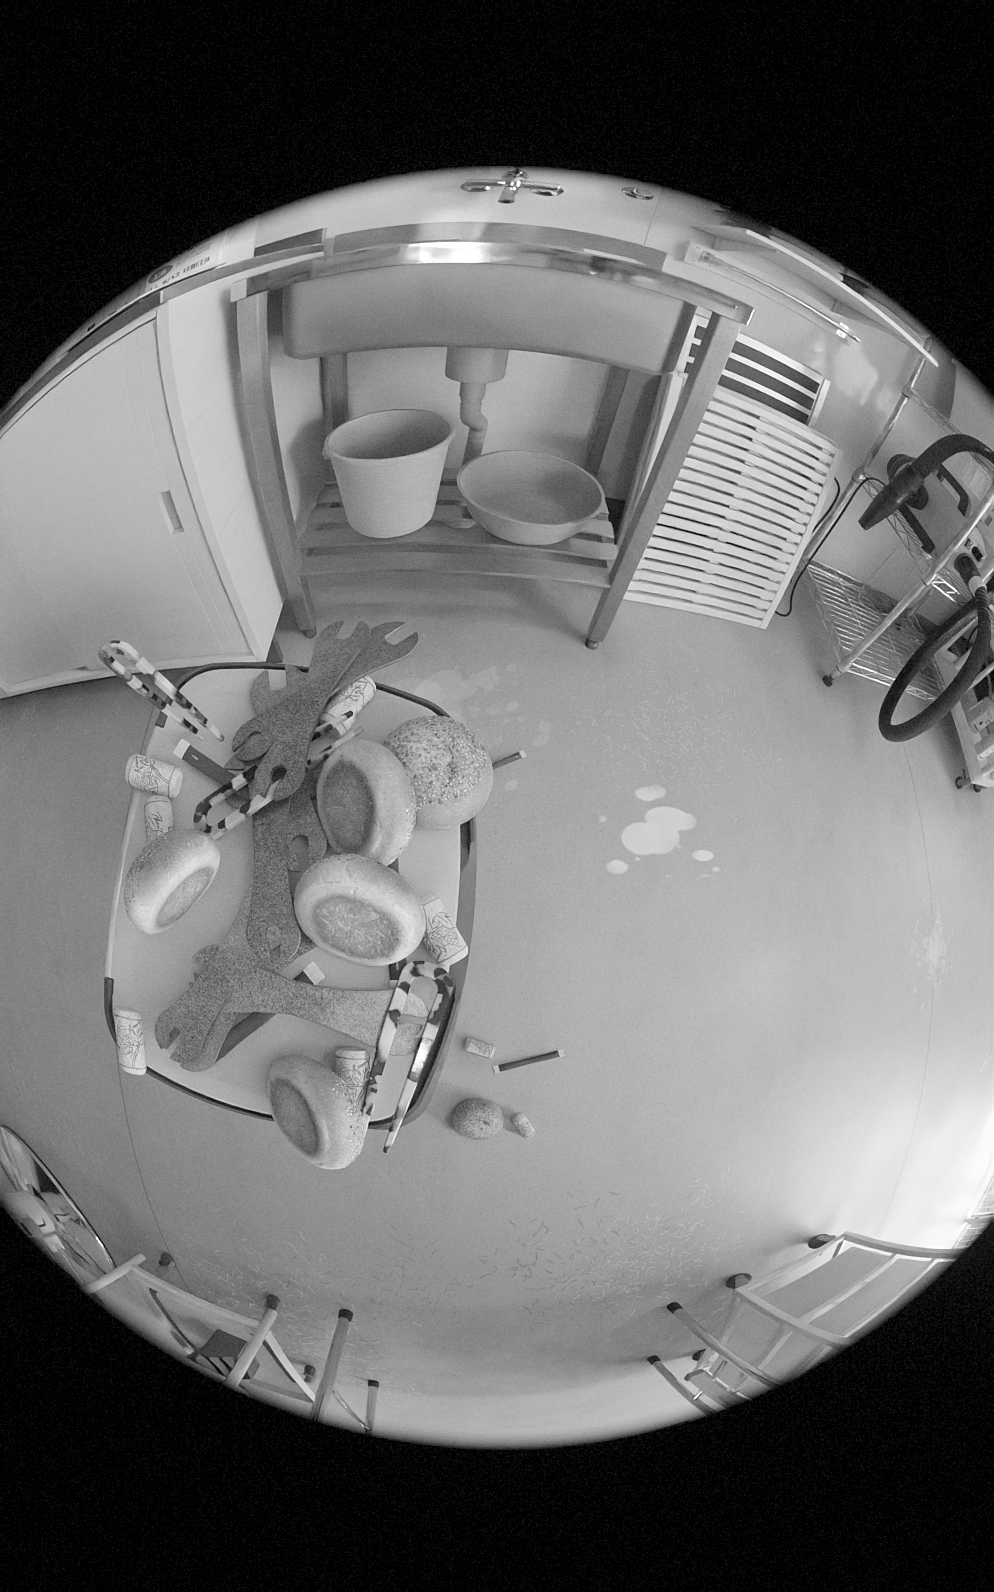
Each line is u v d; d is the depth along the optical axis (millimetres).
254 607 704
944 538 515
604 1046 738
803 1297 339
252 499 583
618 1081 720
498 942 777
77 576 482
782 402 599
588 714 924
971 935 885
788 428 596
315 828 307
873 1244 378
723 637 1040
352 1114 223
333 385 658
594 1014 754
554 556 1054
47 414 147
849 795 952
